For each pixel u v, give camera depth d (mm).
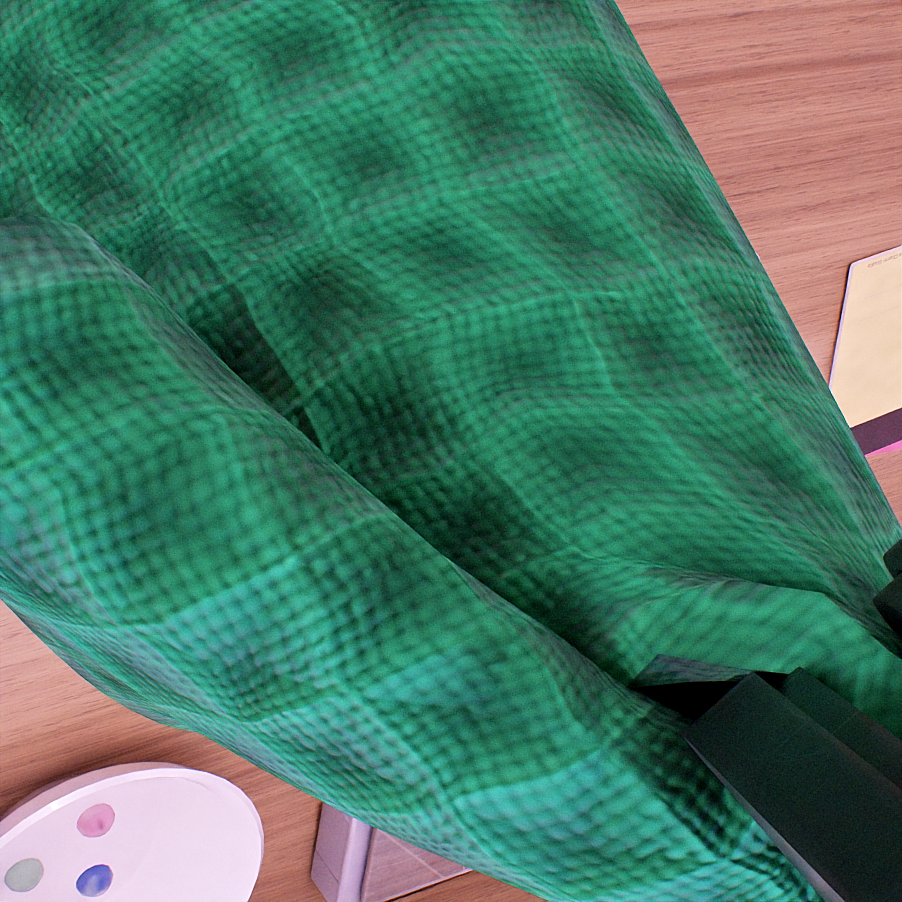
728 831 106
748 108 450
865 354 525
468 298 119
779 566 108
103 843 467
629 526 111
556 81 129
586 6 137
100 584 103
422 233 122
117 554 102
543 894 110
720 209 132
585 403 115
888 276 511
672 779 106
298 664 103
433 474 117
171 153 130
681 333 118
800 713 94
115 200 133
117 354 104
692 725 102
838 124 470
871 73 466
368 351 120
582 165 125
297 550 102
